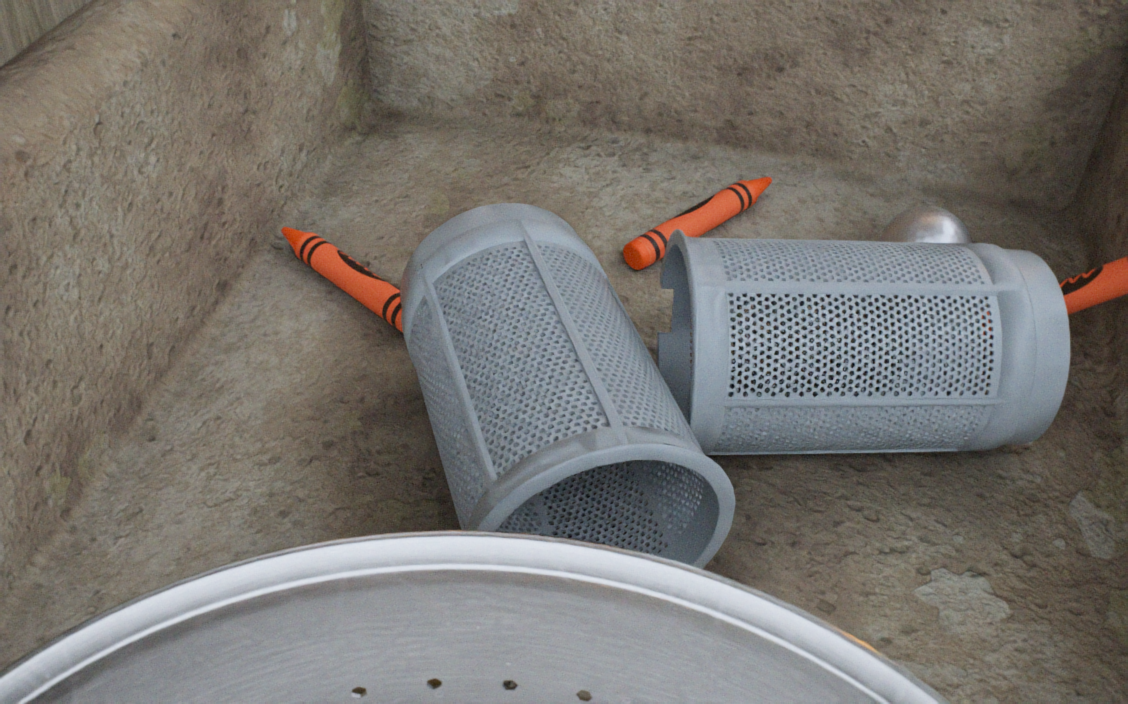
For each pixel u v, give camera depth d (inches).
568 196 20.18
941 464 15.02
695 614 7.64
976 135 19.92
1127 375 15.90
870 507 14.40
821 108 20.41
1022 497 14.53
